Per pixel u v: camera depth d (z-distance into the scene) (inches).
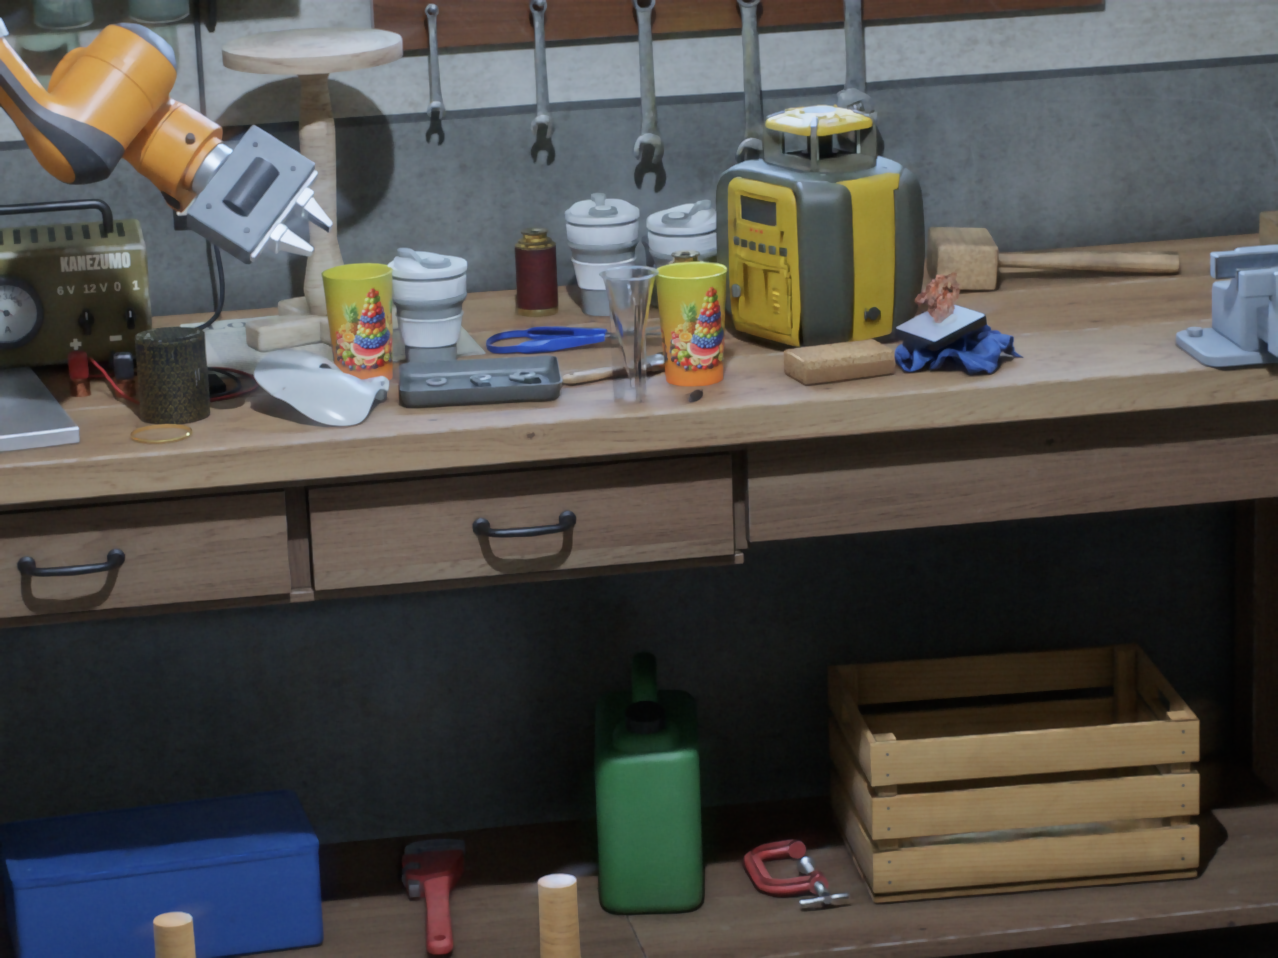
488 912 180.56
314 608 188.90
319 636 189.33
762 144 184.15
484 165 184.44
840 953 174.84
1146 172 190.28
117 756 189.19
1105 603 196.07
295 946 176.99
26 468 158.35
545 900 108.69
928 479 166.92
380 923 179.75
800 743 195.24
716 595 192.33
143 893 174.49
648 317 179.24
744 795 195.48
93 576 161.57
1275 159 191.26
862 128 170.26
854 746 181.74
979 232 184.11
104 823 179.76
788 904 180.10
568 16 182.54
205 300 183.86
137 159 157.39
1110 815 179.47
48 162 153.33
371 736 191.18
